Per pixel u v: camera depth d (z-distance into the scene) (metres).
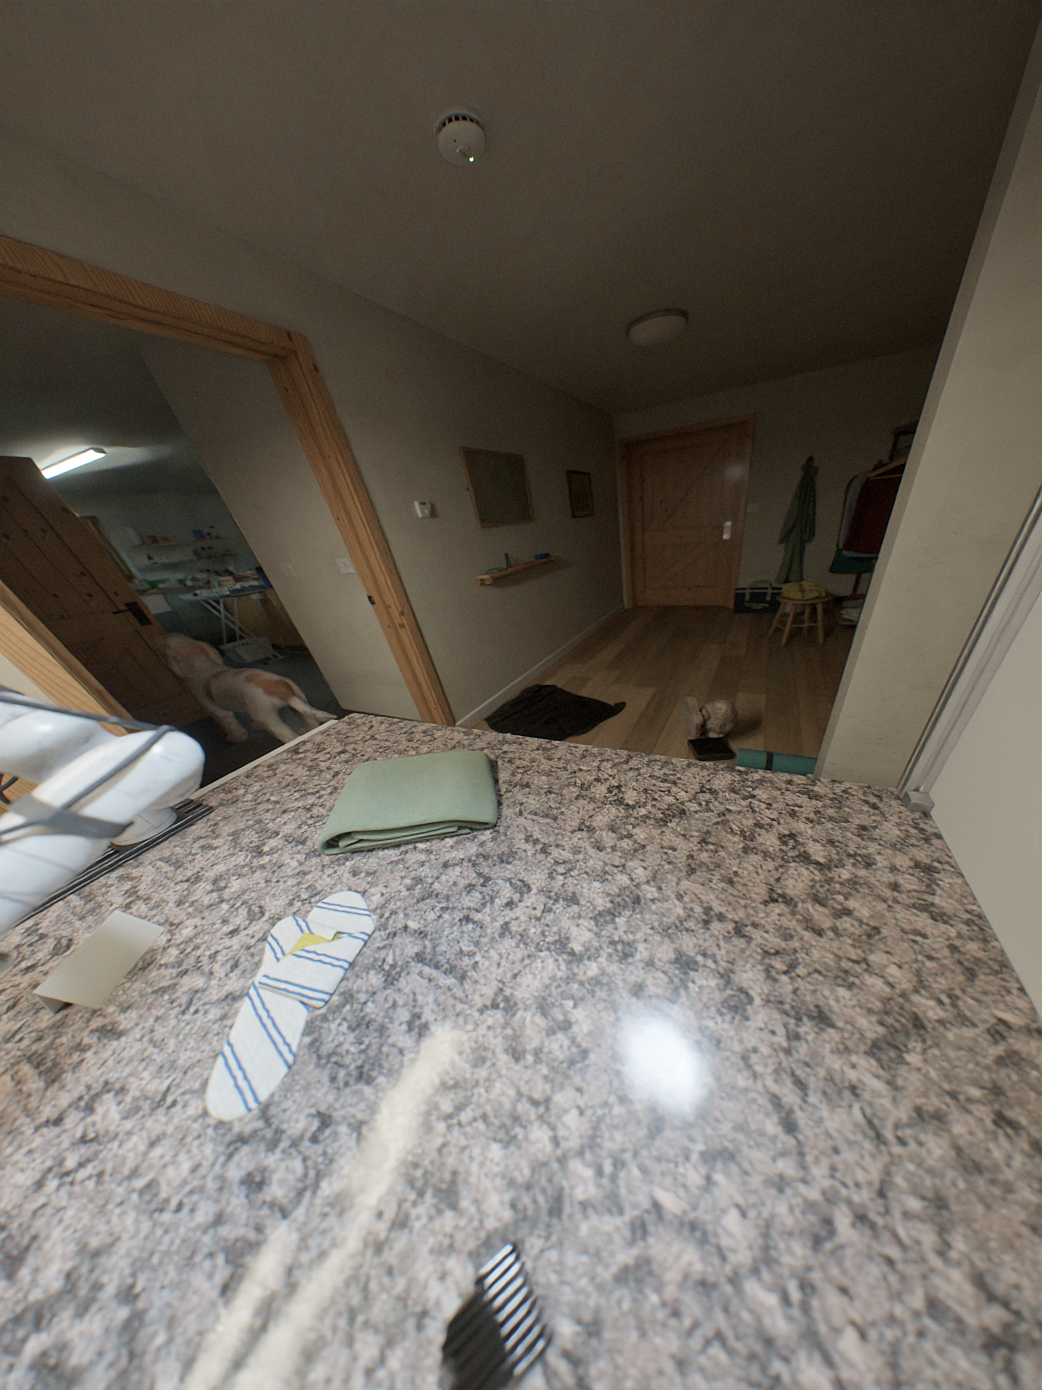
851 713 1.193
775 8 0.717
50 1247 0.308
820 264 1.558
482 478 2.128
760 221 1.274
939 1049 0.361
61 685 0.913
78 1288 0.289
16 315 1.329
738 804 0.674
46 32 0.642
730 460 3.547
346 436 1.448
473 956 0.482
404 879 0.600
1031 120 0.584
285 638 4.468
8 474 1.989
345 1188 0.320
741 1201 0.294
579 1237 0.287
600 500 3.633
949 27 0.779
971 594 0.922
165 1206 0.321
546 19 0.697
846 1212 0.285
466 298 1.521
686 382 2.899
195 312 1.033
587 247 1.306
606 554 3.945
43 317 1.355
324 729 1.111
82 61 0.684
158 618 4.903
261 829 0.742
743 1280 0.265
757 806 0.665
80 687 0.939
